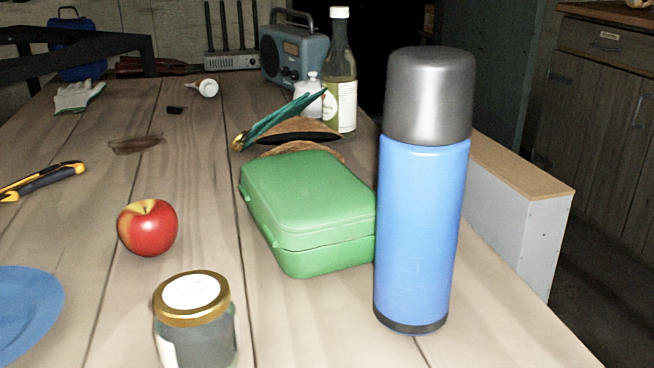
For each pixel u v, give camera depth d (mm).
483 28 2592
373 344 473
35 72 1537
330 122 920
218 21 2814
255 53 2661
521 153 2757
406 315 470
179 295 418
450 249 447
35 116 1102
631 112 1711
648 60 1622
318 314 512
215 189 770
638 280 1736
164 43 2805
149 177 812
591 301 1640
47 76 2752
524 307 517
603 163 1862
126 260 602
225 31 2673
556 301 1642
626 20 1673
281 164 669
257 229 663
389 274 461
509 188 1325
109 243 637
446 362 452
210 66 2629
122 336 487
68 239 647
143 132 1002
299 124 808
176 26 2779
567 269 1798
